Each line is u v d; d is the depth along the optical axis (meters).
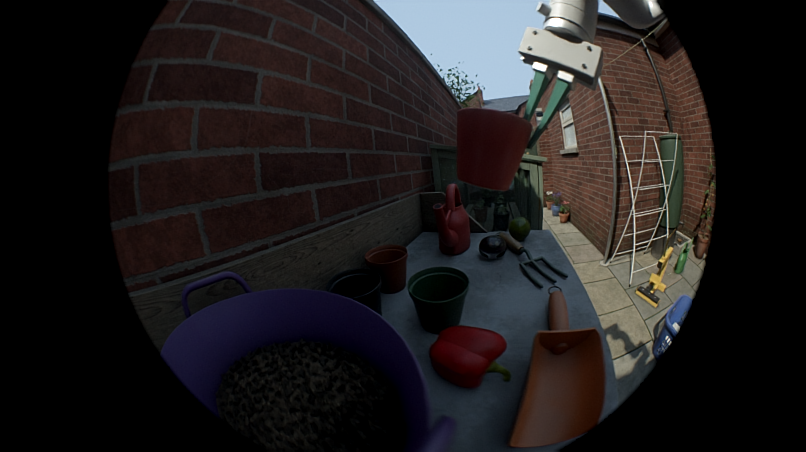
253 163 0.227
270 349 0.116
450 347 0.145
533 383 0.086
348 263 0.363
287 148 0.287
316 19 0.308
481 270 0.393
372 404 0.073
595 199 1.539
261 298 0.150
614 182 1.022
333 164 0.390
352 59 0.444
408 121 0.750
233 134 0.192
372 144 0.524
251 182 0.223
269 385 0.066
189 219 0.121
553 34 0.135
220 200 0.173
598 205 1.460
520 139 0.195
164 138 0.080
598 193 1.463
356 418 0.056
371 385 0.095
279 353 0.115
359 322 0.149
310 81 0.326
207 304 0.100
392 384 0.102
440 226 0.401
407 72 0.777
